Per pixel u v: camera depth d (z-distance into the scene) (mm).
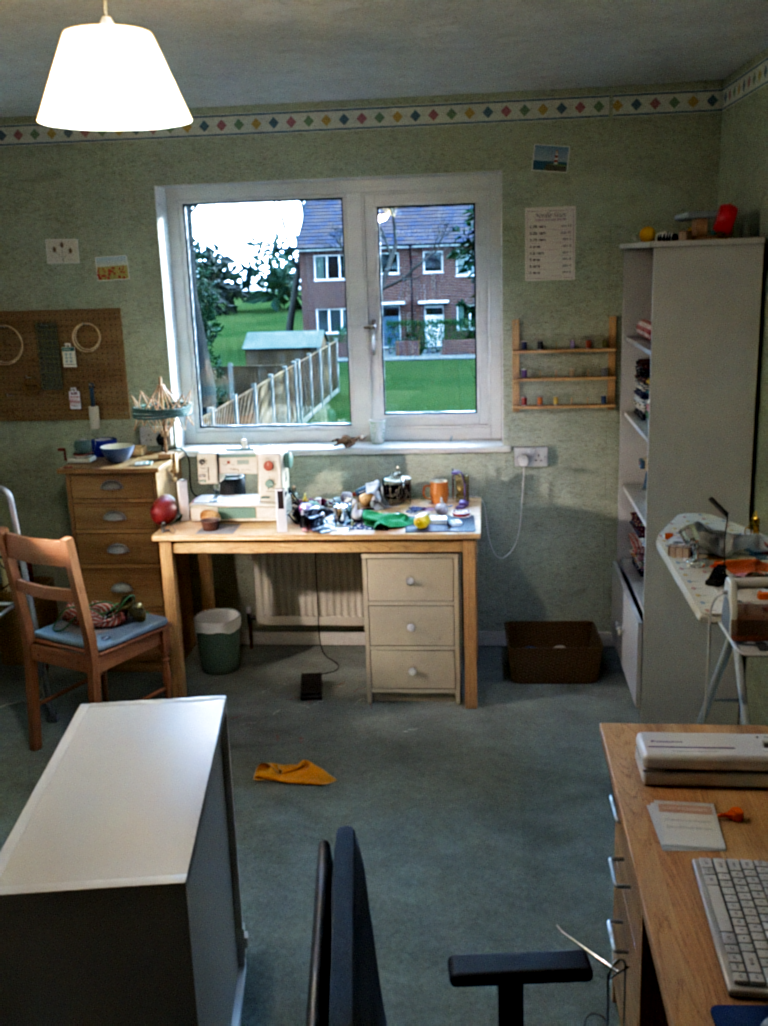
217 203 4563
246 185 4516
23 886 1728
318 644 4835
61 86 1915
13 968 1742
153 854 1808
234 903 2567
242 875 3041
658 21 2987
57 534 4848
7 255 4548
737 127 3857
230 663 4526
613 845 3128
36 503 4821
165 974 1763
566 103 4165
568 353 4406
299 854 3138
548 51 3371
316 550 4017
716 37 3248
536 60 3521
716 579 2762
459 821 3289
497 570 4673
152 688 4406
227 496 4323
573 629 4555
